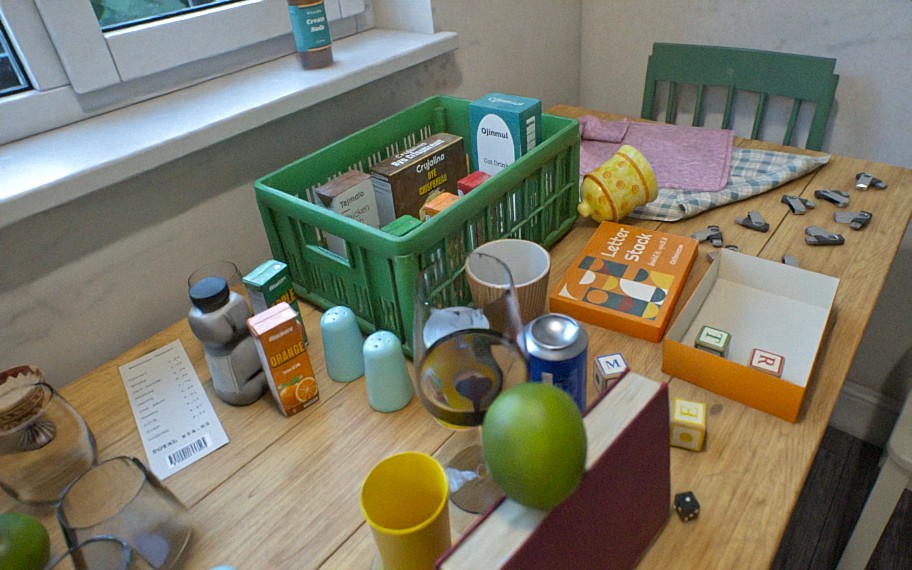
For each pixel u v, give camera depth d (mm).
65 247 732
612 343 721
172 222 828
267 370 637
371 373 641
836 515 1301
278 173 813
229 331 639
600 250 849
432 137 974
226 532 554
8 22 761
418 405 666
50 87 813
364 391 692
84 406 714
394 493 491
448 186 967
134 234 792
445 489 450
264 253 961
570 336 564
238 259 926
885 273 784
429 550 445
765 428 594
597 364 646
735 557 490
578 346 546
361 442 629
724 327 721
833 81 1110
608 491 418
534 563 367
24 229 694
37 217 701
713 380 633
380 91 1051
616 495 429
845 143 1210
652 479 470
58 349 760
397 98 1087
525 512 378
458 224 693
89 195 736
